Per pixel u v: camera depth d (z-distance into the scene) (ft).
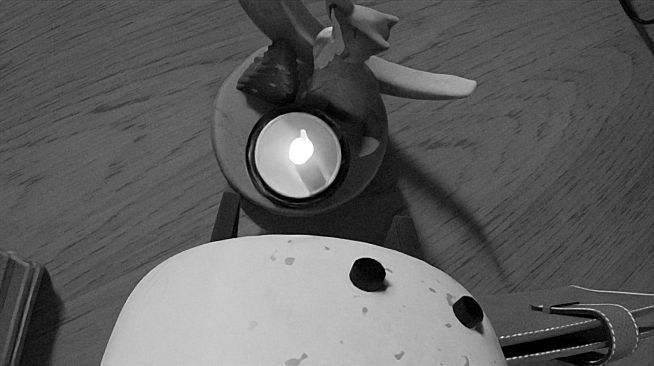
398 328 0.187
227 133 0.637
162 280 0.215
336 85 0.573
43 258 0.596
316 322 0.181
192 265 0.217
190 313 0.187
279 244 0.226
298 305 0.187
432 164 0.771
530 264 0.779
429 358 0.179
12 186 0.604
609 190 0.863
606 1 0.999
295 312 0.184
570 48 0.918
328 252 0.222
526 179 0.813
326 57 0.514
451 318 0.208
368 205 0.730
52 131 0.636
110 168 0.648
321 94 0.623
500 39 0.868
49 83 0.648
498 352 0.219
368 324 0.185
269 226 0.687
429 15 0.837
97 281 0.611
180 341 0.174
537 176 0.821
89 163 0.641
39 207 0.609
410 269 0.229
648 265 0.857
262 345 0.169
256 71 0.571
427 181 0.763
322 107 0.661
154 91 0.687
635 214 0.872
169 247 0.646
